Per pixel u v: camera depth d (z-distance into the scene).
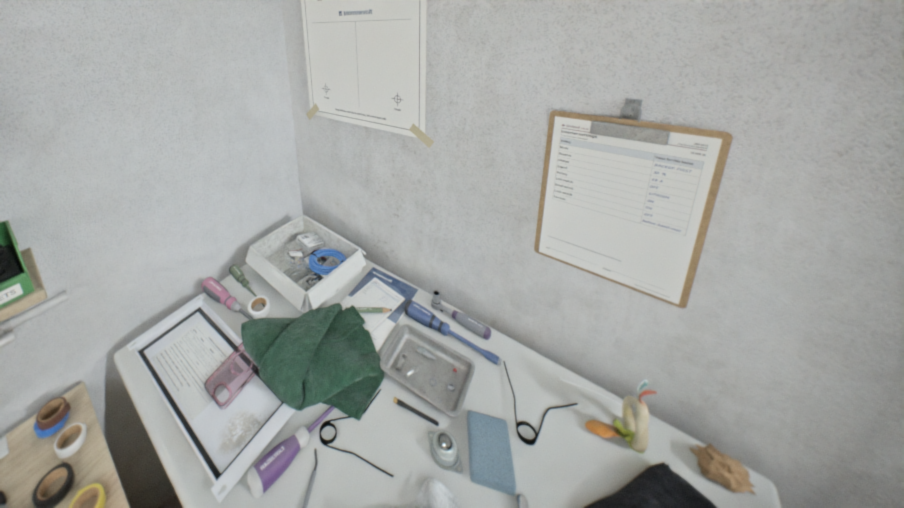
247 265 1.034
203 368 0.733
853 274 0.445
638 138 0.540
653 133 0.526
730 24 0.463
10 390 0.690
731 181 0.499
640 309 0.617
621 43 0.545
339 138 1.046
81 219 0.744
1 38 0.612
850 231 0.438
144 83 0.803
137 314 0.865
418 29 0.775
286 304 0.885
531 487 0.525
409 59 0.810
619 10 0.537
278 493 0.535
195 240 0.961
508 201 0.734
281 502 0.525
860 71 0.404
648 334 0.619
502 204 0.745
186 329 0.829
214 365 0.738
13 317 0.678
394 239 0.993
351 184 1.061
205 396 0.678
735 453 0.575
